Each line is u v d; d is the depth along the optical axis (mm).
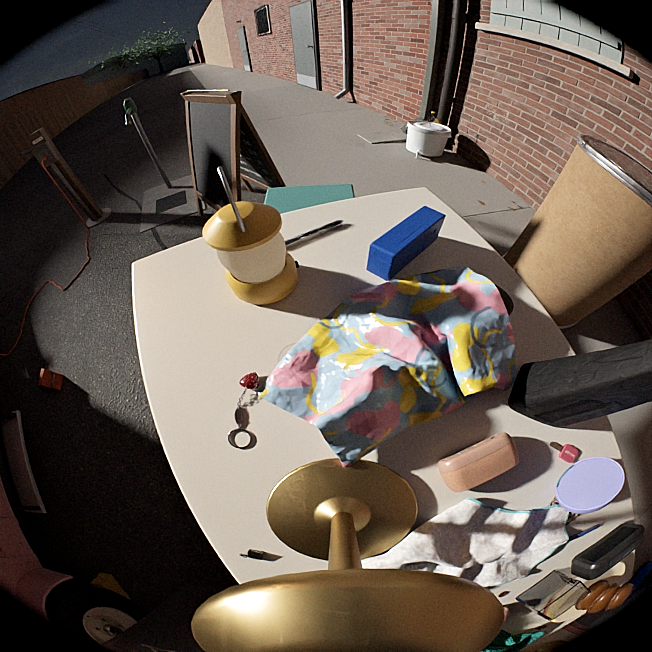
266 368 376
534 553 215
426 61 1322
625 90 341
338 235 480
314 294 426
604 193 536
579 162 575
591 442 296
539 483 280
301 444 329
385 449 323
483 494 283
